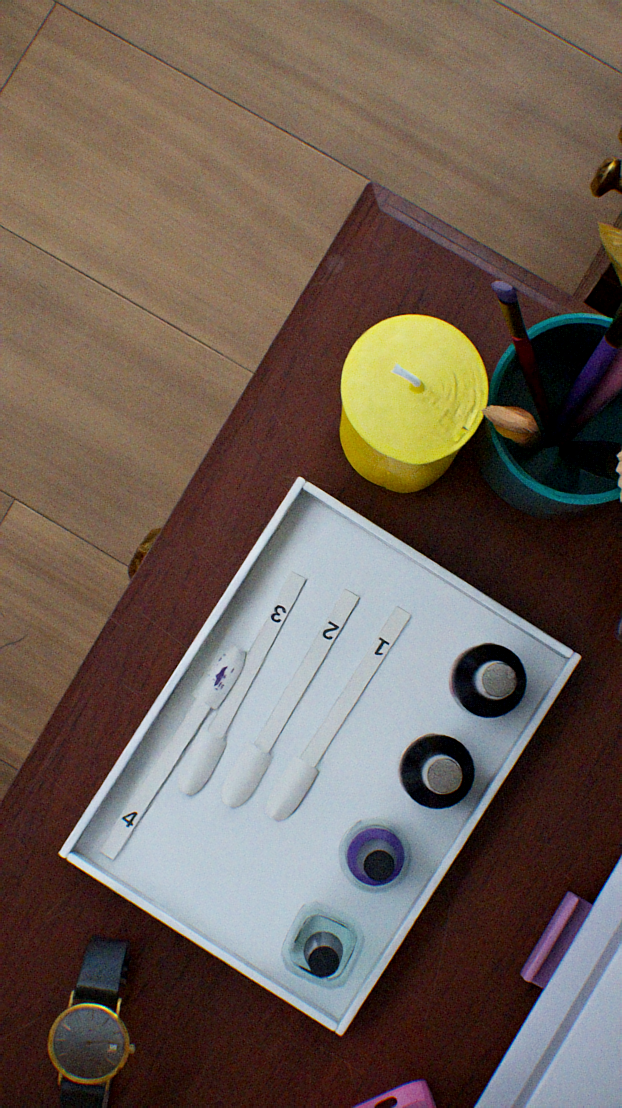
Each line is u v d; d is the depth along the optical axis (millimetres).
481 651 908
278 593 944
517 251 1727
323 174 1732
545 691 940
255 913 934
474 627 942
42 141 1736
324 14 1742
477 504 950
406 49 1740
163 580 948
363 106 1736
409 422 806
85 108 1738
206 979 936
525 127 1734
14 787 947
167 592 948
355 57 1739
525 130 1734
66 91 1739
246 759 934
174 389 1721
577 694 943
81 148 1735
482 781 937
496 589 947
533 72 1738
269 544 945
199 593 948
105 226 1731
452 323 956
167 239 1729
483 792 931
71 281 1728
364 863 860
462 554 948
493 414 789
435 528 949
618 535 948
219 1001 935
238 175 1733
